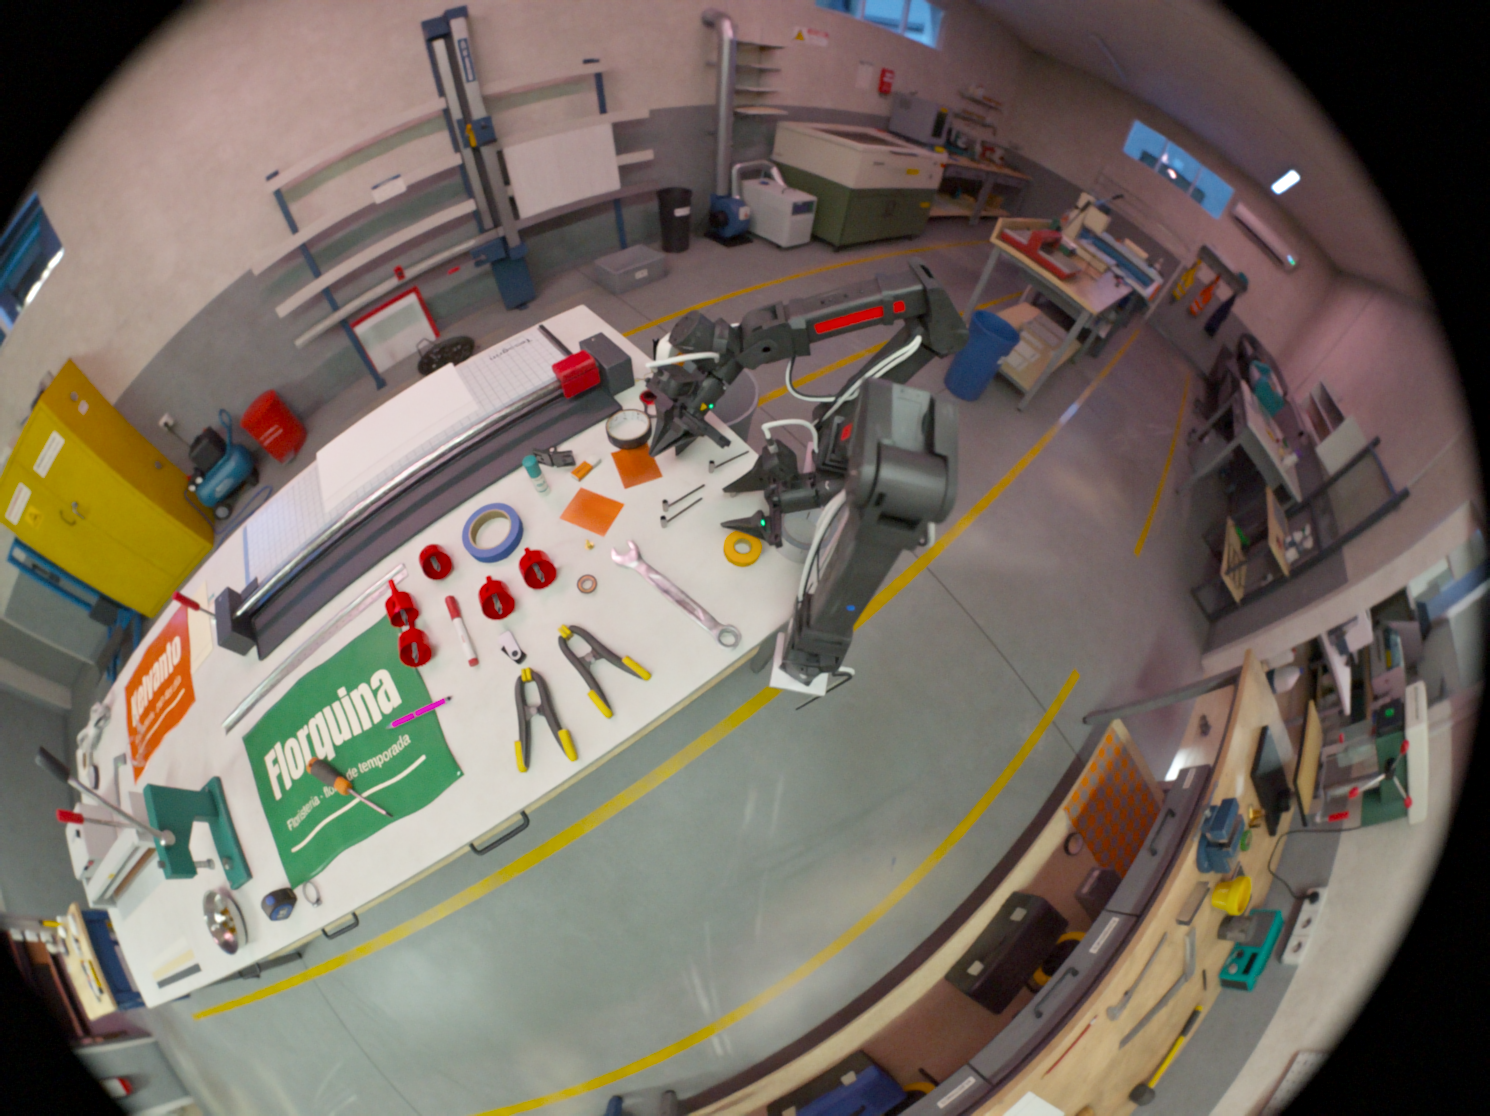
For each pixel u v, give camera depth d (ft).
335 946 3.321
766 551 2.444
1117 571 5.823
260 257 3.766
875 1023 2.948
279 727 1.907
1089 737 4.716
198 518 5.370
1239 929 0.939
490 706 2.069
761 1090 2.608
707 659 2.200
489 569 2.371
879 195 7.990
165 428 4.108
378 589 2.295
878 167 7.106
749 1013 3.478
